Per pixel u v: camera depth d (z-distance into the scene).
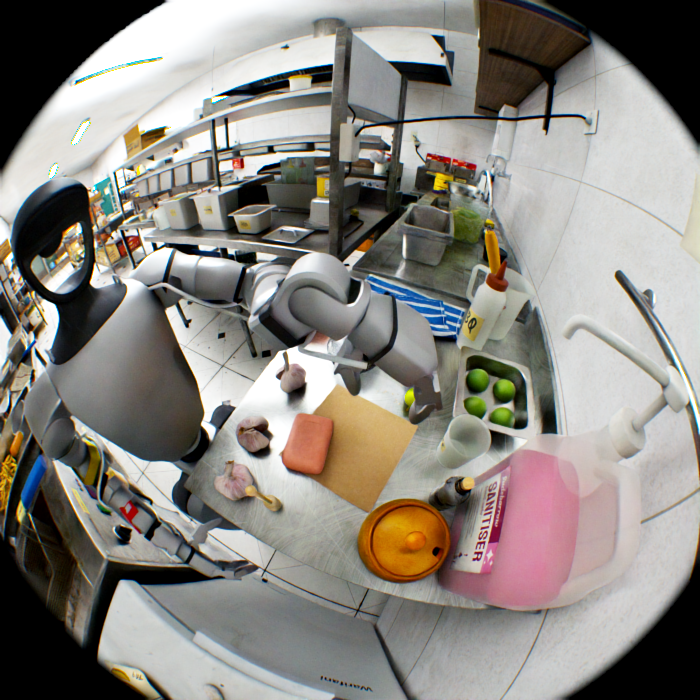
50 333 1.664
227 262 0.317
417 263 0.788
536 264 0.624
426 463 0.363
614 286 0.246
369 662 0.283
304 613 0.533
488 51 0.307
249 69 1.245
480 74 0.570
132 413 0.235
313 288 0.184
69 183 0.073
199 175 1.234
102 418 0.192
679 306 0.102
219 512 0.286
